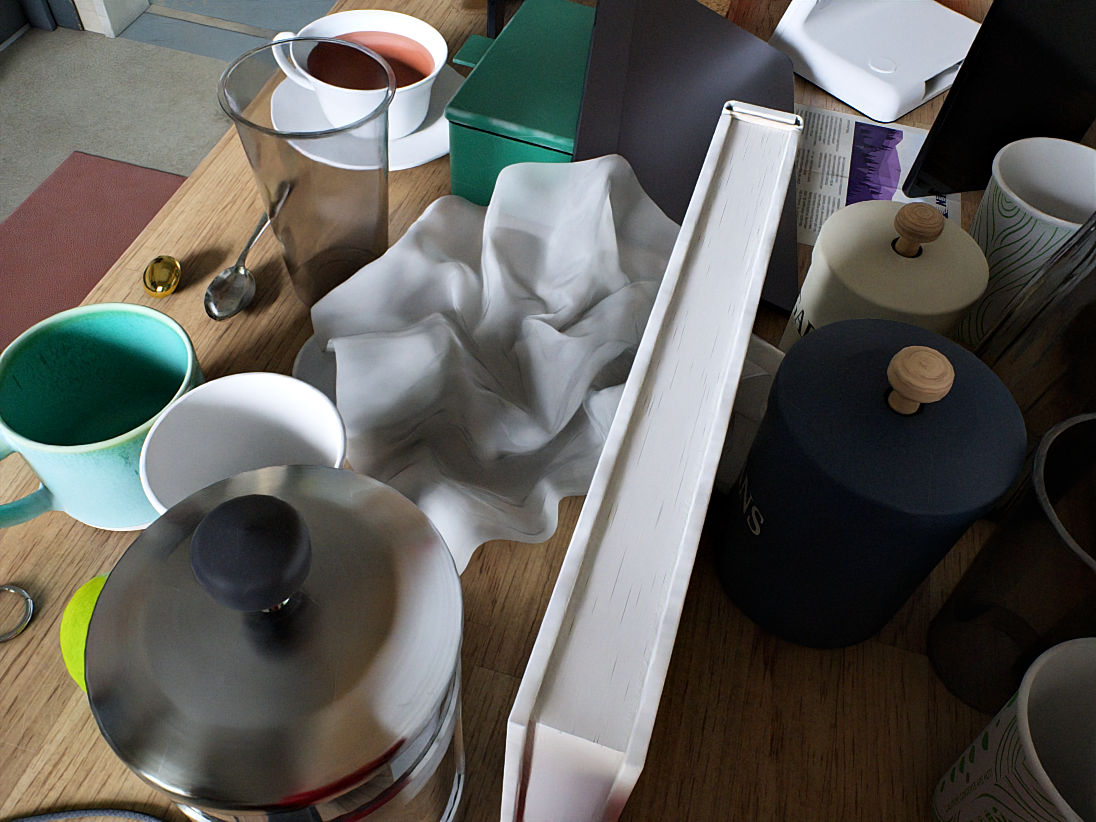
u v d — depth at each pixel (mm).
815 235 621
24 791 378
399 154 633
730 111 306
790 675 427
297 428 401
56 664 411
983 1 834
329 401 372
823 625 413
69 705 400
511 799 217
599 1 612
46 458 392
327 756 222
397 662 235
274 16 2424
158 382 481
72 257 1823
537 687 180
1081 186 524
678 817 385
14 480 468
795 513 367
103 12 2260
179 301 551
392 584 246
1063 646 324
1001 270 514
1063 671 341
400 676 234
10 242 1839
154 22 2373
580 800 210
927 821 390
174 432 371
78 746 390
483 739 401
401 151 637
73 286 1775
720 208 279
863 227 474
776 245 587
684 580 197
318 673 228
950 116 593
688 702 416
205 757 219
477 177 599
